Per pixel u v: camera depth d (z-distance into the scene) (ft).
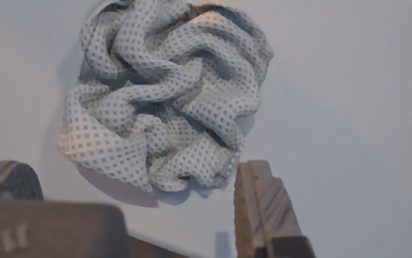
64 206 0.173
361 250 0.958
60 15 0.813
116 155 0.683
